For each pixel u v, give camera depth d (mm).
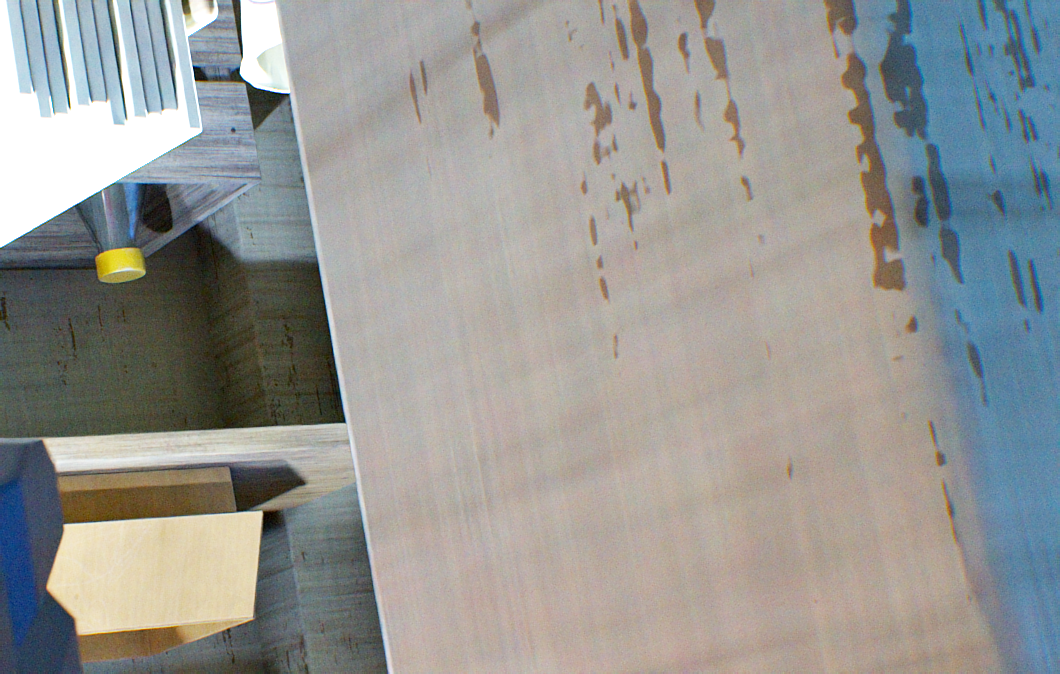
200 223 2536
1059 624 207
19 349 2420
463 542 266
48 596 112
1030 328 214
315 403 2463
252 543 2103
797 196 221
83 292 2469
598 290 245
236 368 2484
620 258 242
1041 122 222
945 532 208
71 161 736
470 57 262
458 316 265
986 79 220
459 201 265
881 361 213
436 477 270
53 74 697
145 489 2104
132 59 712
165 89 719
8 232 792
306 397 2460
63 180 767
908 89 215
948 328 210
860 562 216
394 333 276
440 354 269
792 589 223
